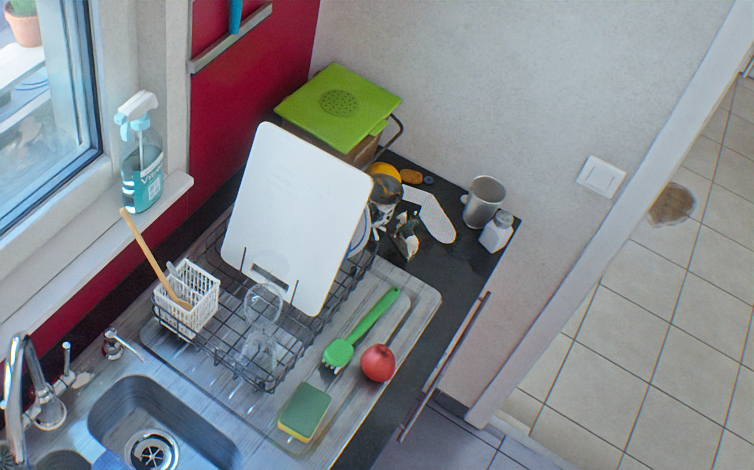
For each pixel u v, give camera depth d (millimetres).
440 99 1574
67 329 1413
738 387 2184
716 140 3048
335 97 1585
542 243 1600
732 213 2737
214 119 1489
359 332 1374
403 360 1360
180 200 1546
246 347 1394
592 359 2305
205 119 1456
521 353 1837
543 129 1434
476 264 1516
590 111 1337
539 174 1503
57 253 1321
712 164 2940
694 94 1162
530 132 1461
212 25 1297
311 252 1341
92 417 1323
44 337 1353
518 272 1699
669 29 1140
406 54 1568
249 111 1613
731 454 2019
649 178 1314
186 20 1231
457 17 1428
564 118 1386
